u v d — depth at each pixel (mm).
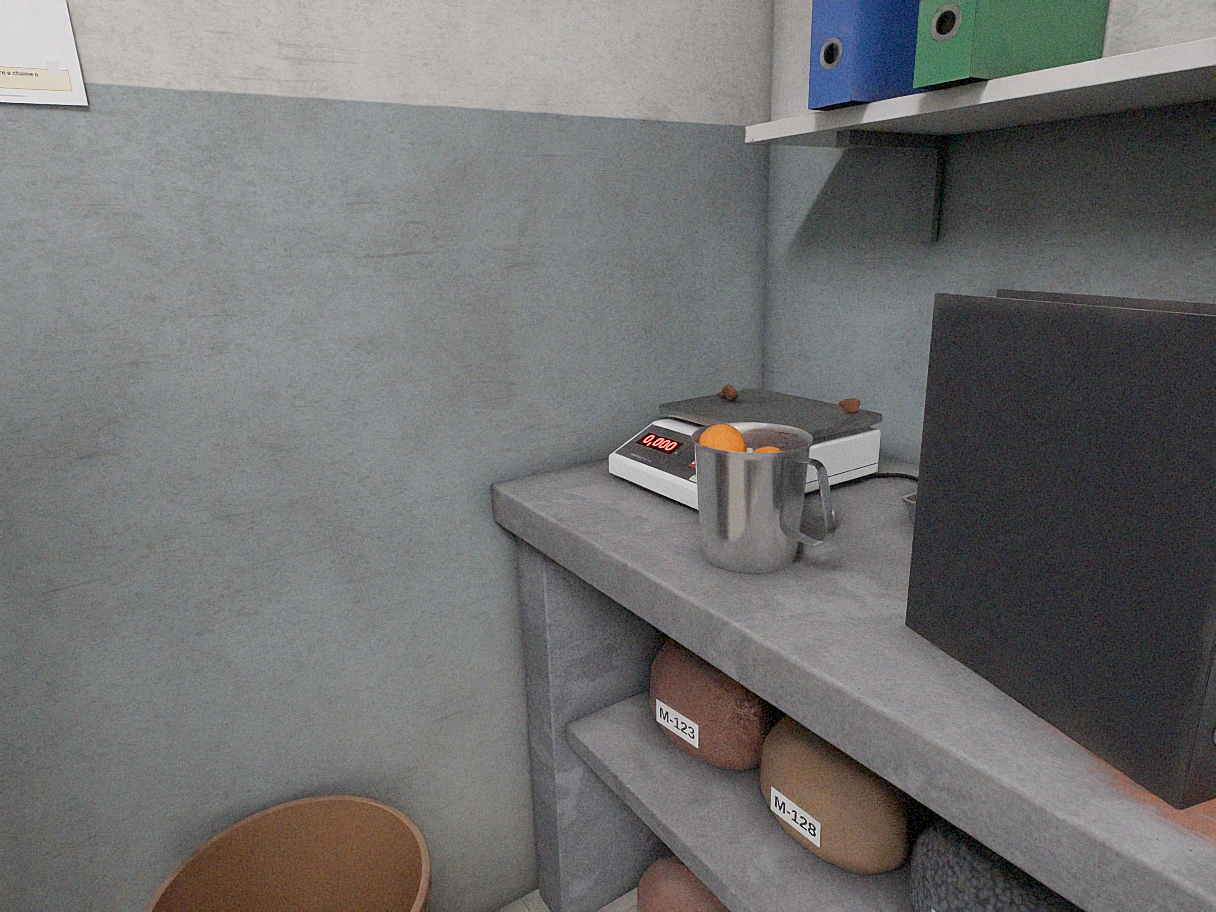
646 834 1550
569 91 1234
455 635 1336
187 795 1139
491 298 1237
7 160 872
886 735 662
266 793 1207
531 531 1198
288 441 1110
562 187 1264
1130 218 1000
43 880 1055
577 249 1304
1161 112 952
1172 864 493
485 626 1366
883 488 1218
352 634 1229
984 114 967
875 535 1034
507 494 1254
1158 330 511
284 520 1131
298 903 1164
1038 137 1077
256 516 1107
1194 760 527
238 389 1058
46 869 1054
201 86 959
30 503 954
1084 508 579
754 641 789
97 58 896
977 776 592
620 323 1386
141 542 1032
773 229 1521
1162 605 530
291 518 1136
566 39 1212
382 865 1148
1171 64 726
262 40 984
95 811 1073
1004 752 602
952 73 867
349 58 1045
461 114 1146
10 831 1020
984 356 655
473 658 1367
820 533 1046
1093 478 569
